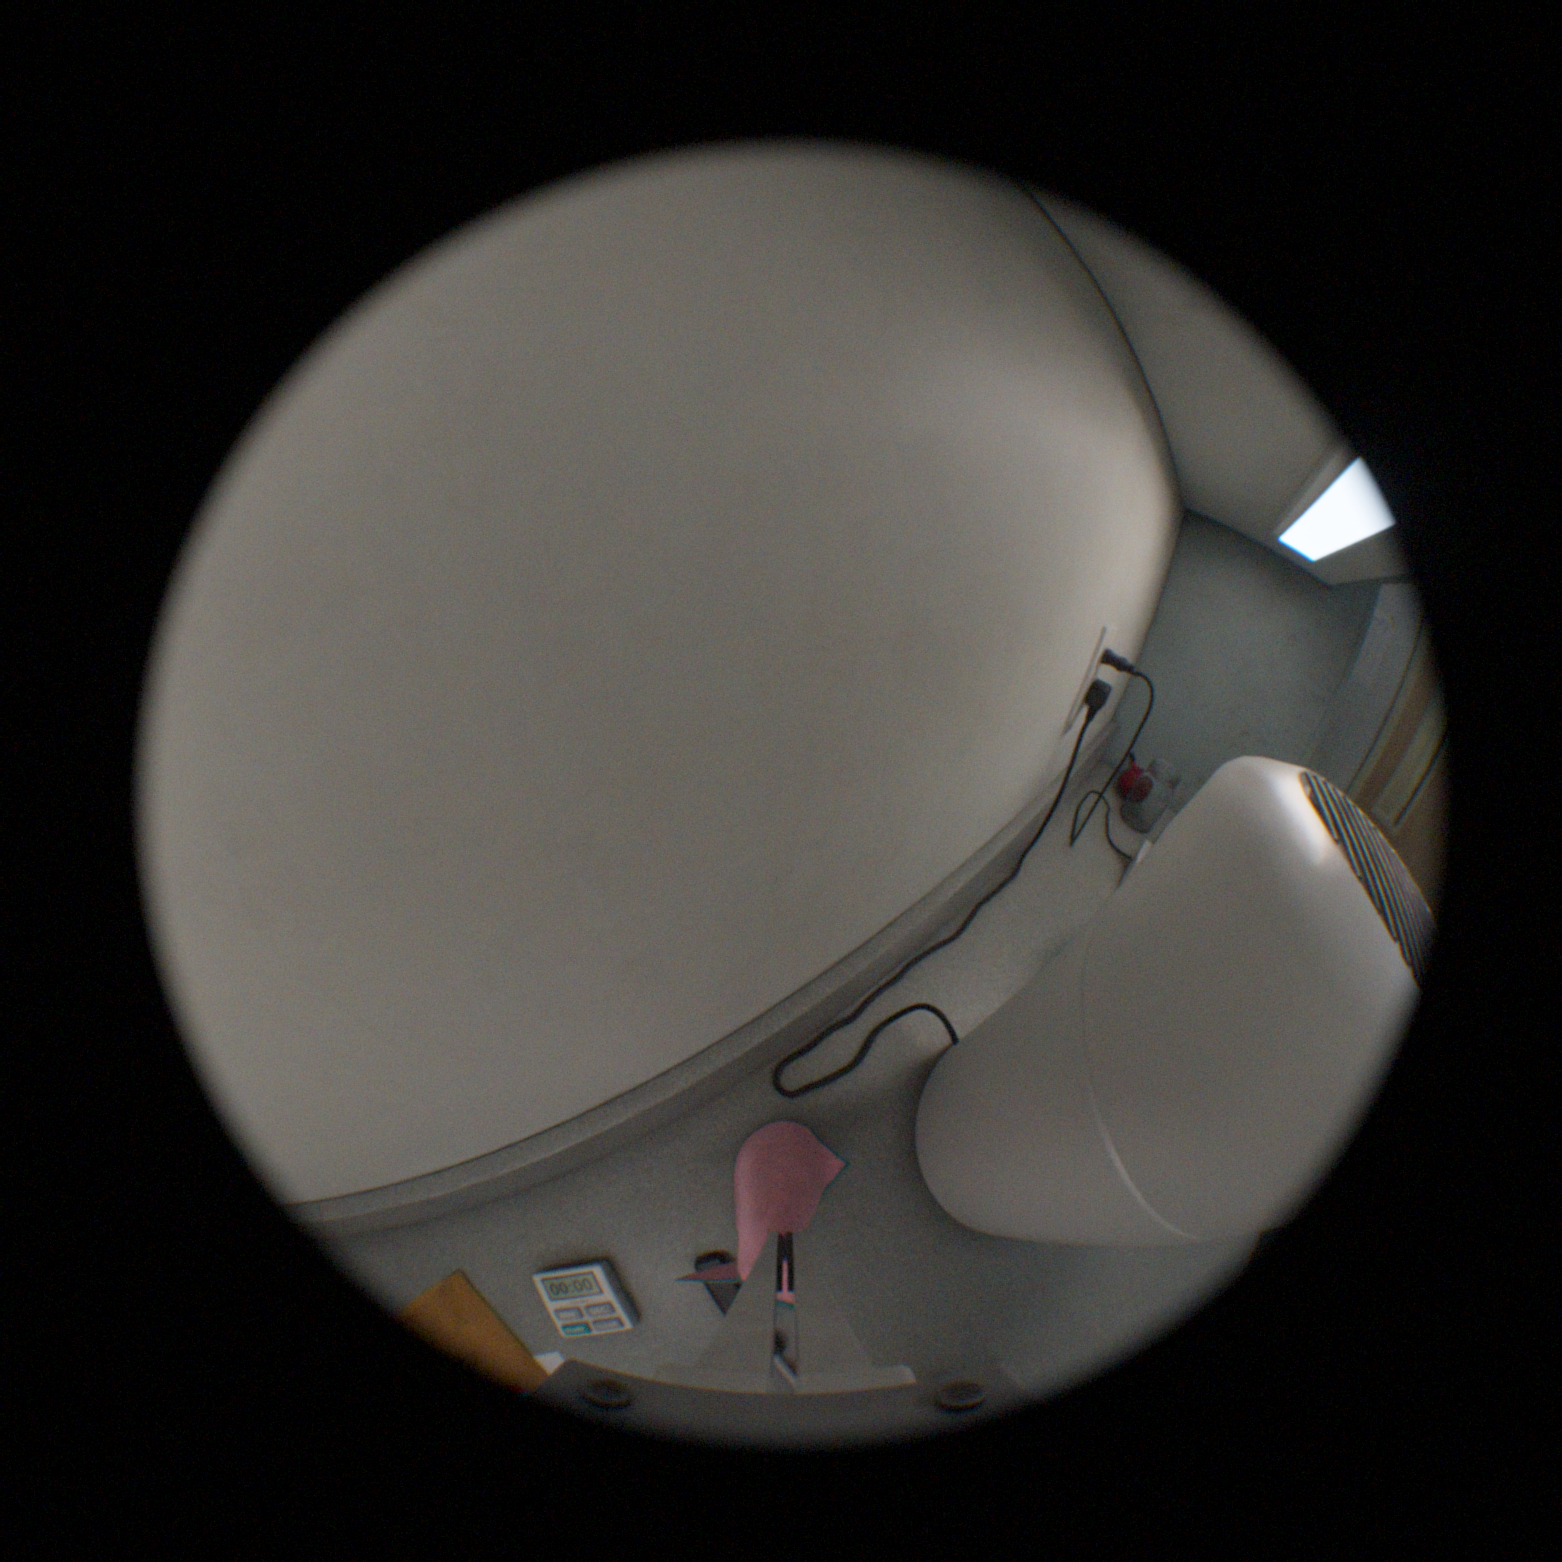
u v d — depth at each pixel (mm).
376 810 60
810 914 226
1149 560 359
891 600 126
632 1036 183
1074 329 82
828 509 92
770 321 50
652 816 115
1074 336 85
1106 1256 144
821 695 132
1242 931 69
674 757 109
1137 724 692
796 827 166
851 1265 187
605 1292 136
